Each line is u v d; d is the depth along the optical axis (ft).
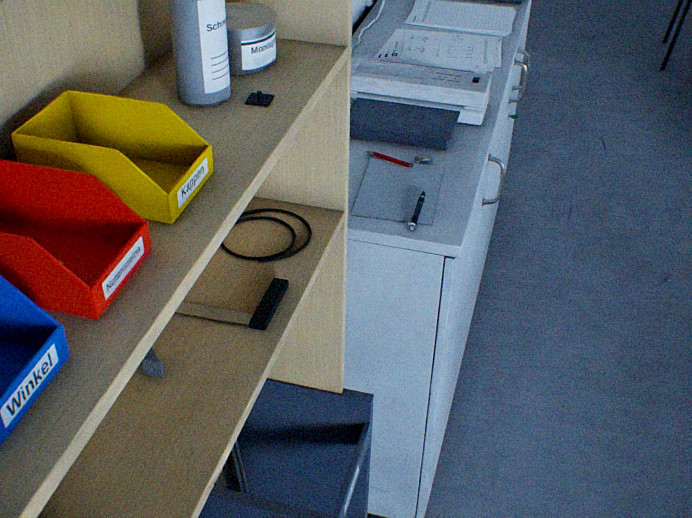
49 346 2.078
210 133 3.184
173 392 3.353
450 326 5.684
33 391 2.037
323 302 4.850
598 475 7.297
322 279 4.752
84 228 2.582
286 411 5.460
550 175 11.424
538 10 16.620
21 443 1.947
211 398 3.331
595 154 11.920
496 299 9.249
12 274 2.291
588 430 7.719
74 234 2.610
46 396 2.070
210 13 3.136
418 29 7.748
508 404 7.975
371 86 6.294
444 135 5.849
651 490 7.167
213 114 3.311
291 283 3.933
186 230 2.662
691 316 9.058
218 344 3.586
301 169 4.358
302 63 3.722
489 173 7.168
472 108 6.175
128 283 2.439
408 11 8.125
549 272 9.660
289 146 4.296
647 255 9.960
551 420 7.815
